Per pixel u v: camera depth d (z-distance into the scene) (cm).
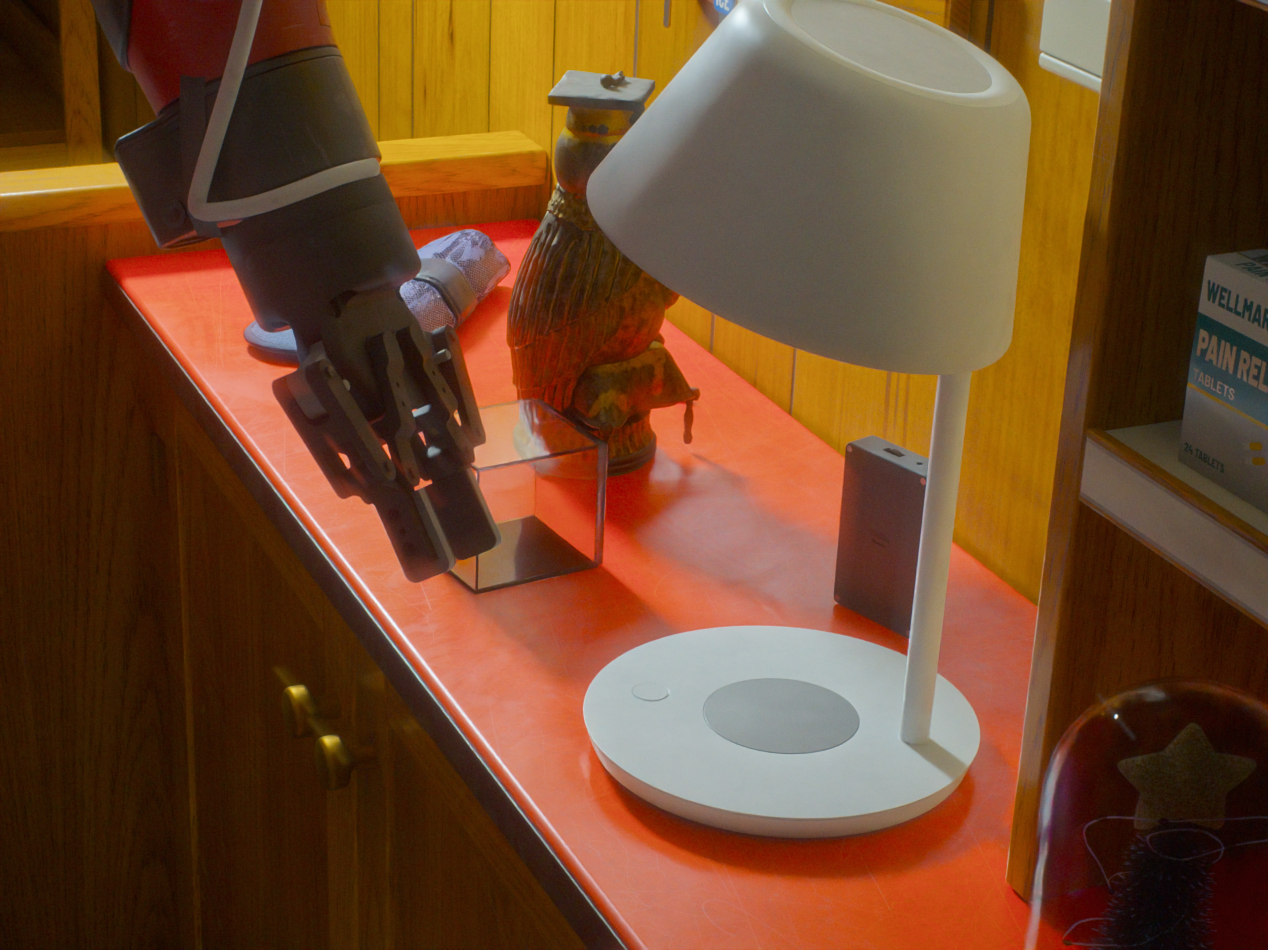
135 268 182.0
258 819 174.6
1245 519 92.8
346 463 151.0
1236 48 95.4
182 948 202.6
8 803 198.8
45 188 179.2
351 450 106.1
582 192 144.8
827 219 101.8
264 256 105.0
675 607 134.9
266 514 150.9
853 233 101.9
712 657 126.1
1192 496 94.1
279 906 172.6
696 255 103.2
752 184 102.3
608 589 136.6
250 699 171.8
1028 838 108.5
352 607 136.8
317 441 103.2
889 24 109.0
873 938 106.8
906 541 130.6
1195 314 99.8
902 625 132.5
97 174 182.8
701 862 111.8
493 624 132.3
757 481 150.9
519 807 116.6
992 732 123.6
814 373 158.0
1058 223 130.5
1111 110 95.3
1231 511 93.4
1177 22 93.8
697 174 103.6
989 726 124.2
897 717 121.4
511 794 117.4
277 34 104.3
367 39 229.8
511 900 127.1
